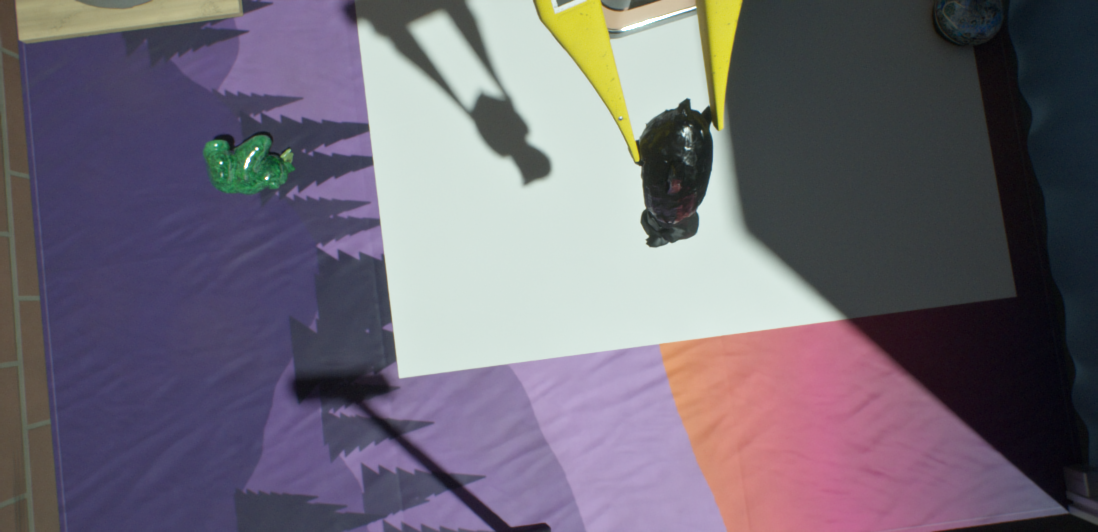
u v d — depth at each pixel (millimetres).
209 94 653
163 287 642
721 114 321
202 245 644
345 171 649
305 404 635
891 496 631
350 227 646
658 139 319
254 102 653
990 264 643
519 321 639
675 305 640
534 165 648
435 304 640
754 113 651
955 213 646
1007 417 635
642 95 652
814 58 655
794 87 653
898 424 635
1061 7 593
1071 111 602
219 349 638
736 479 631
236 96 653
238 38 657
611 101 303
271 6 659
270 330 640
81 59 655
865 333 640
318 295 642
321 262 643
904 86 653
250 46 656
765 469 632
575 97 652
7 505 814
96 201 647
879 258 643
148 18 646
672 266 642
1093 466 628
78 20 646
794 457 633
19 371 856
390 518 629
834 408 635
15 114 900
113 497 630
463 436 634
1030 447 633
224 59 655
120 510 629
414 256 643
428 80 653
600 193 647
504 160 649
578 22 270
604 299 640
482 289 641
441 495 630
